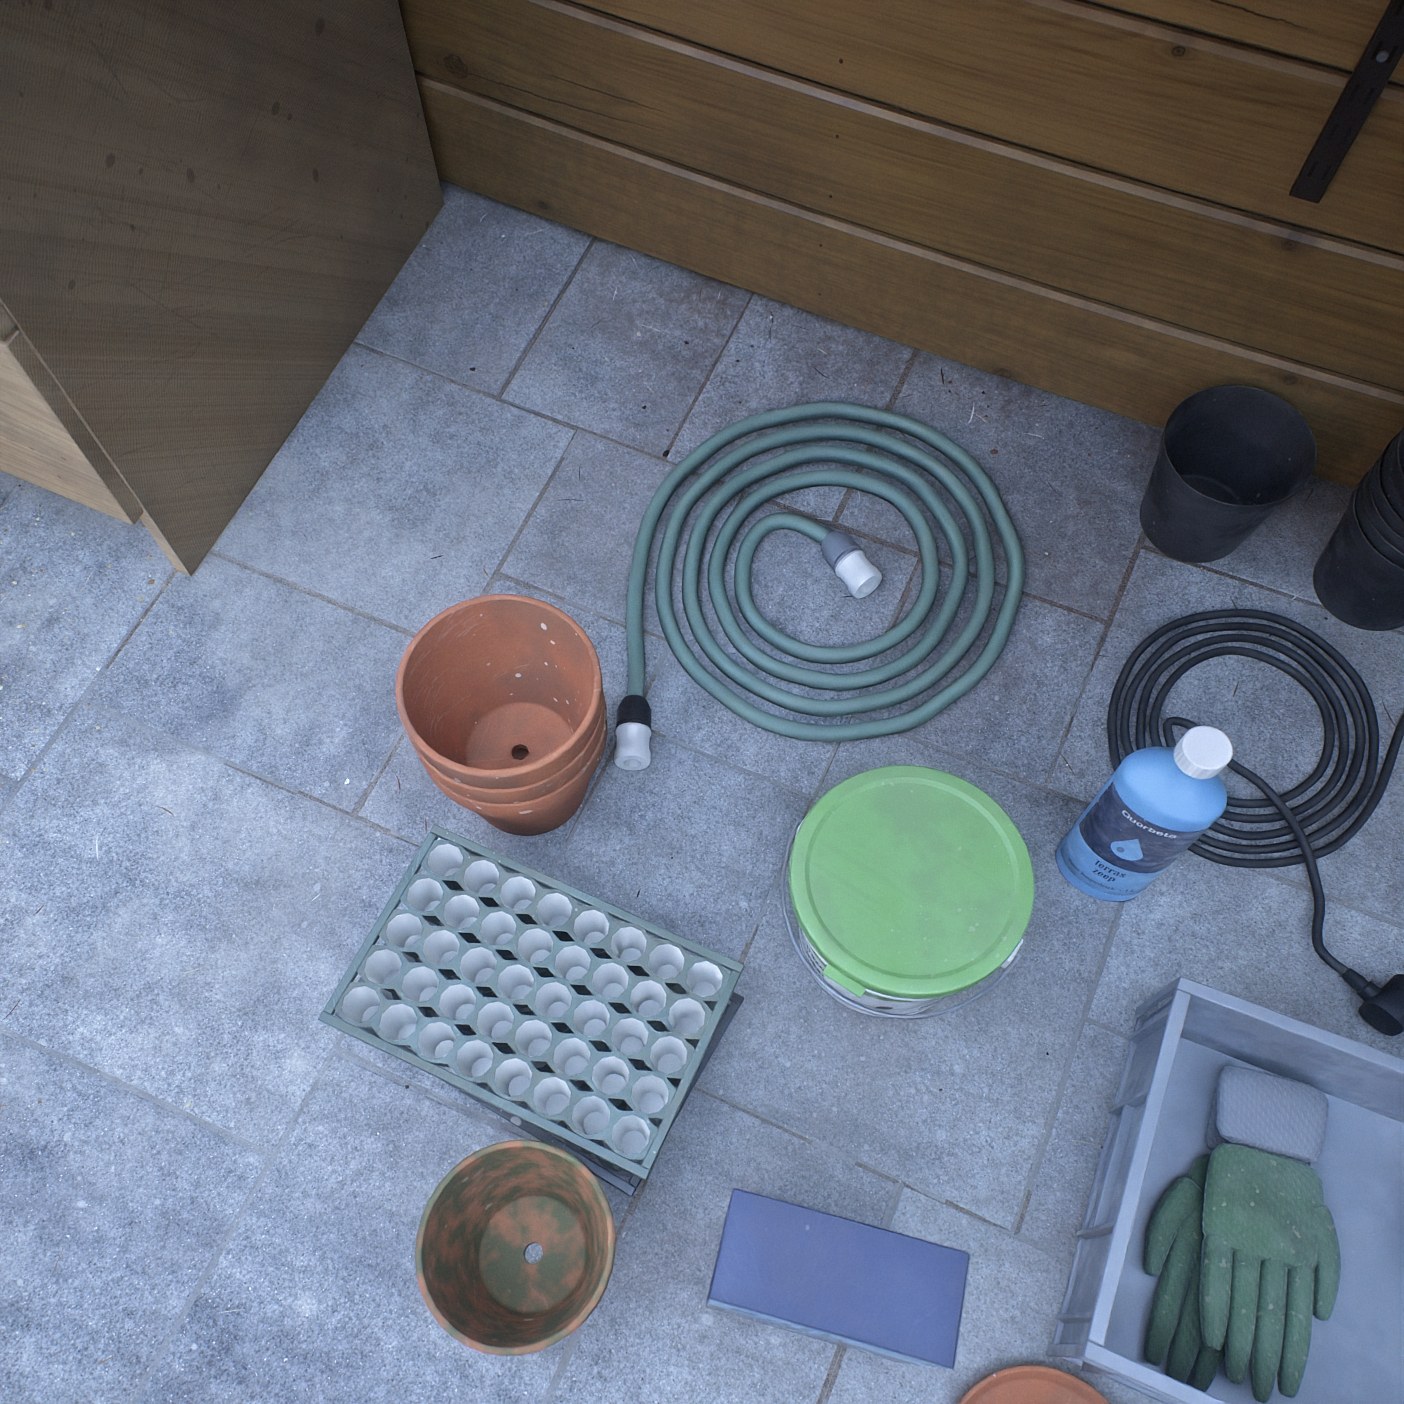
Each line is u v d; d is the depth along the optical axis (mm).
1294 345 1189
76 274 1011
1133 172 1111
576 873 1164
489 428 1357
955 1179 1059
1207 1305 971
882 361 1387
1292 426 1219
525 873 1061
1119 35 1021
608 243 1452
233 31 1074
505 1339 928
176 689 1239
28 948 1142
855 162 1215
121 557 1296
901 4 1072
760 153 1252
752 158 1261
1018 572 1263
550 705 1144
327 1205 1055
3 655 1254
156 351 1123
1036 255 1218
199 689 1239
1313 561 1284
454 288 1428
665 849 1173
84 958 1138
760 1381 1002
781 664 1227
